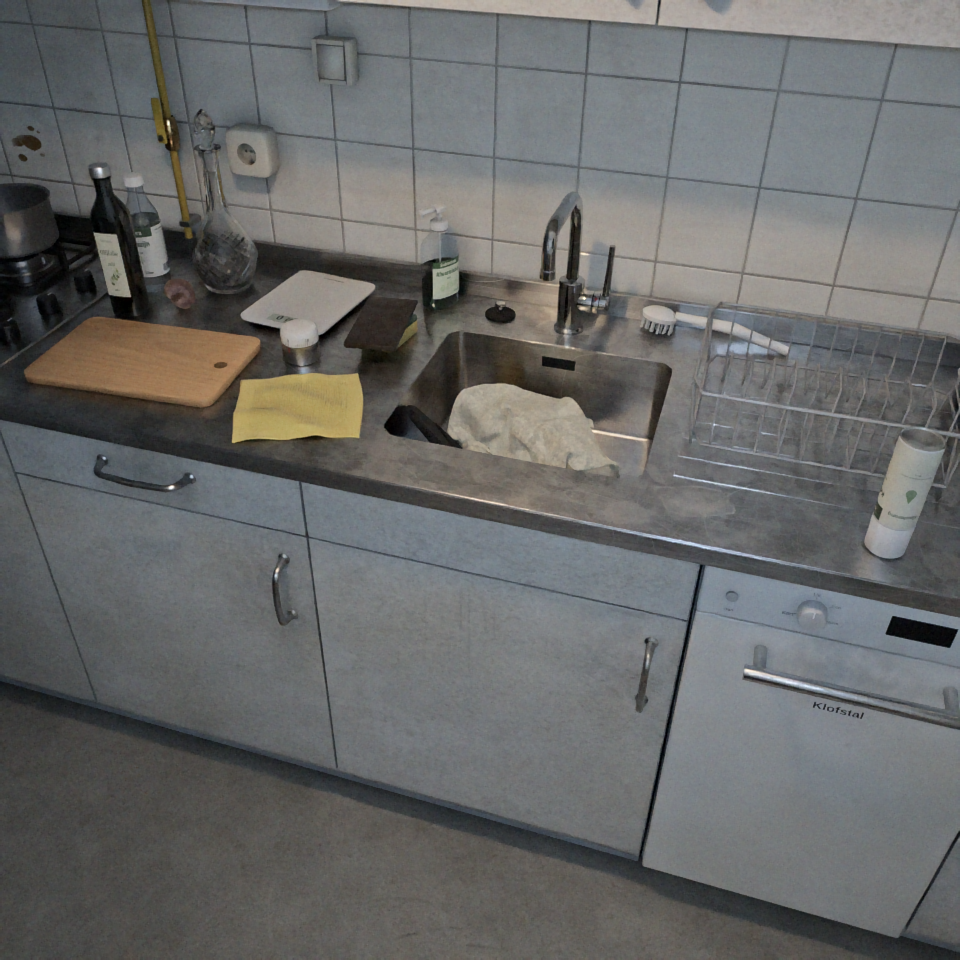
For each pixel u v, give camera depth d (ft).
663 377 5.200
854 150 4.717
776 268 5.180
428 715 5.385
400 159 5.471
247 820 6.153
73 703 6.908
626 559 4.265
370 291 5.700
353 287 5.738
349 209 5.759
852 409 4.790
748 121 4.787
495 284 5.713
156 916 5.628
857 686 4.239
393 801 6.281
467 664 5.022
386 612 4.974
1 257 5.749
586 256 5.474
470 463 4.378
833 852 4.954
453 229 5.628
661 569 4.237
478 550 4.510
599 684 4.802
